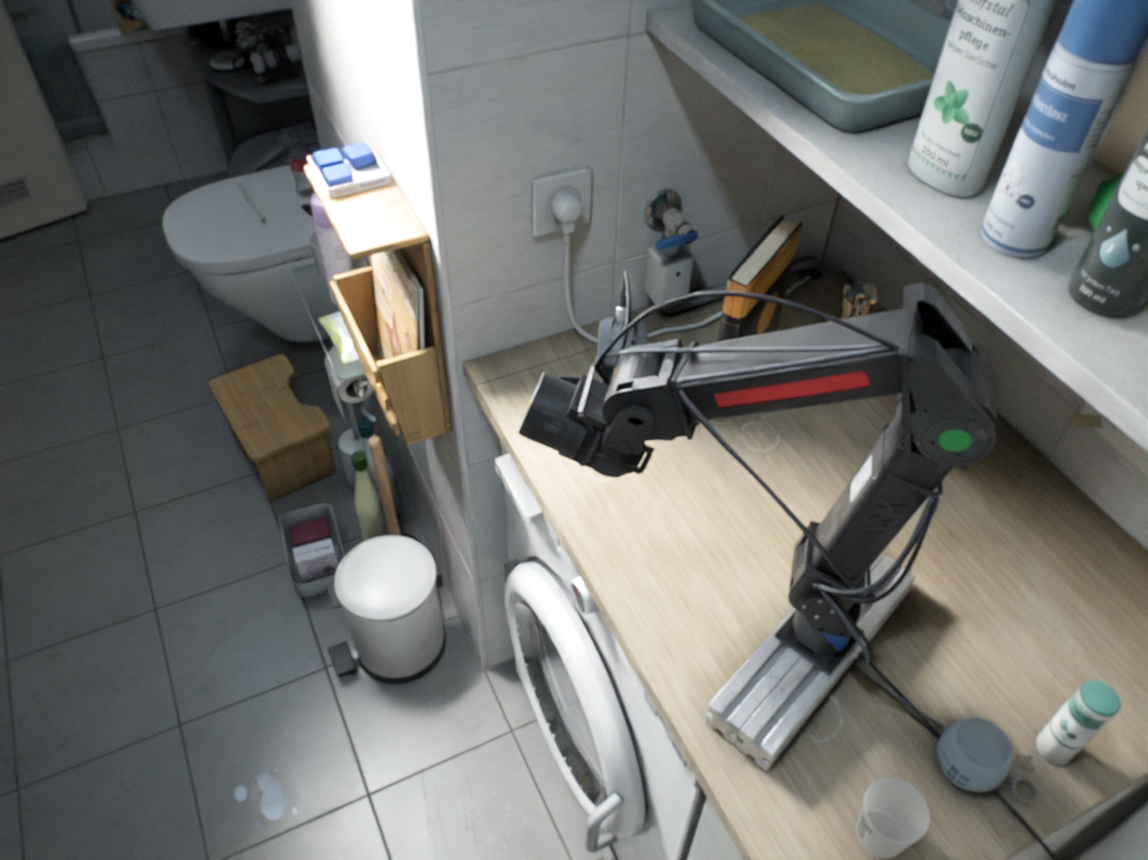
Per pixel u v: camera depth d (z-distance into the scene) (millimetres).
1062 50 672
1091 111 680
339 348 1637
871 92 959
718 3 1074
